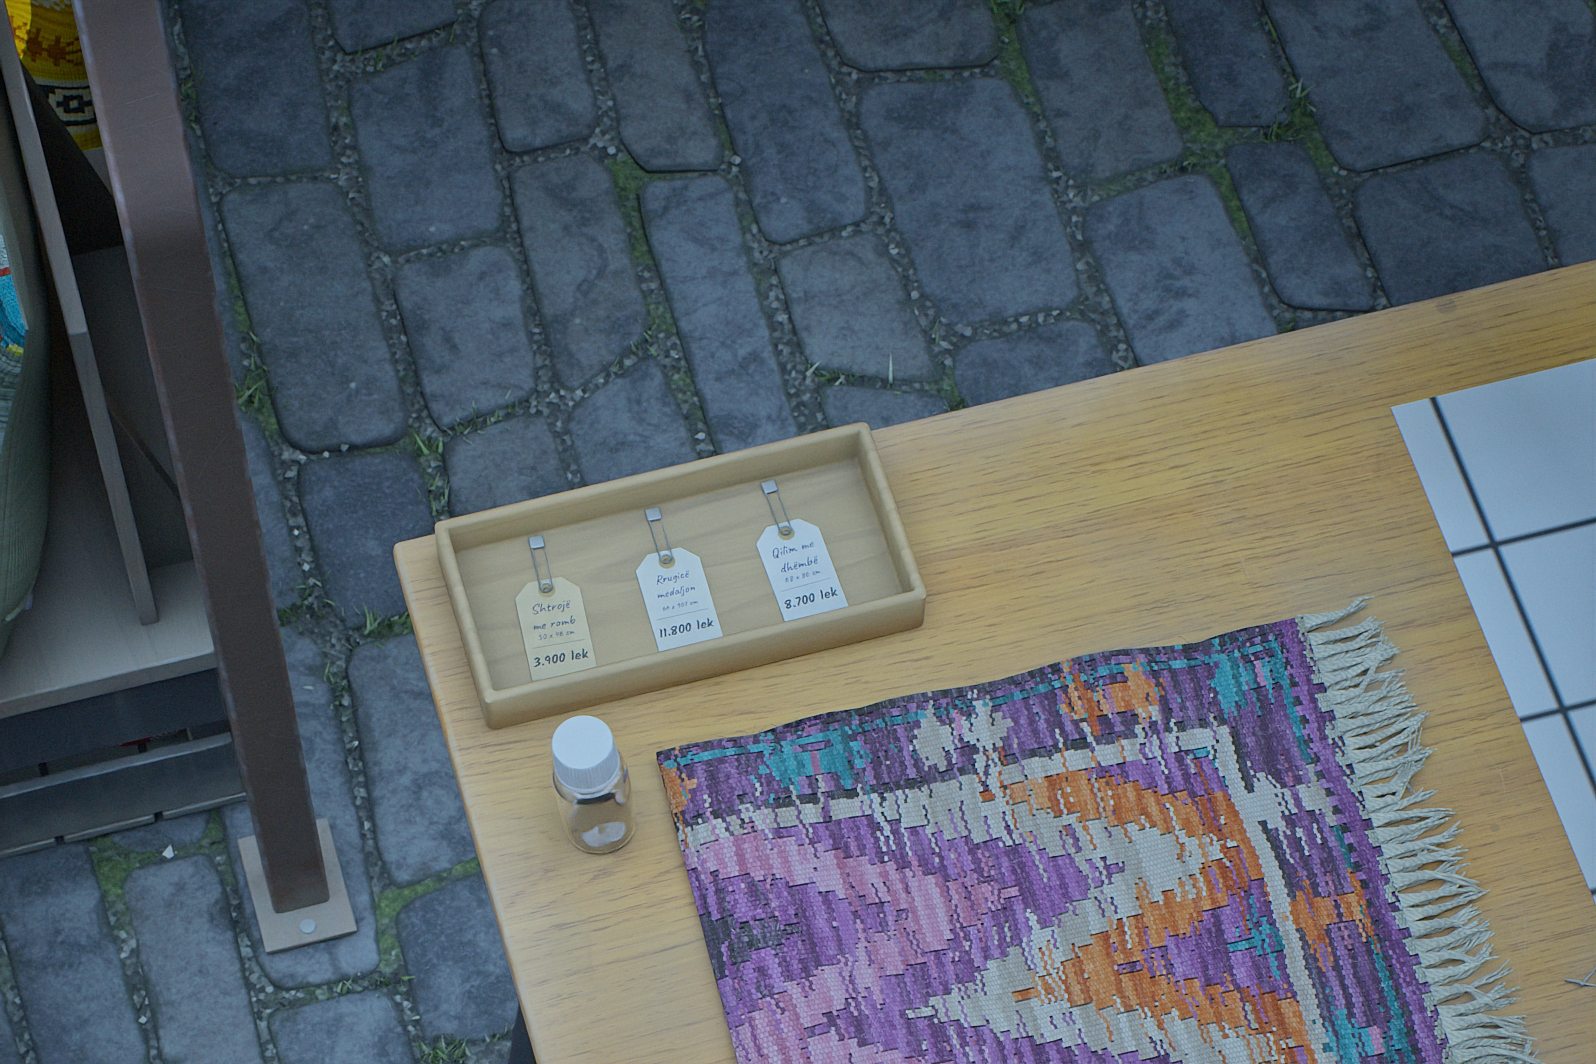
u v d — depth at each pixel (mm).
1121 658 1889
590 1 2991
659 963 1839
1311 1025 1808
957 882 1842
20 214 2234
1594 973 1825
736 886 1844
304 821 2560
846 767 1868
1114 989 1818
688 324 2867
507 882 1858
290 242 2904
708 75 2963
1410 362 1963
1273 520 1928
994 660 1900
